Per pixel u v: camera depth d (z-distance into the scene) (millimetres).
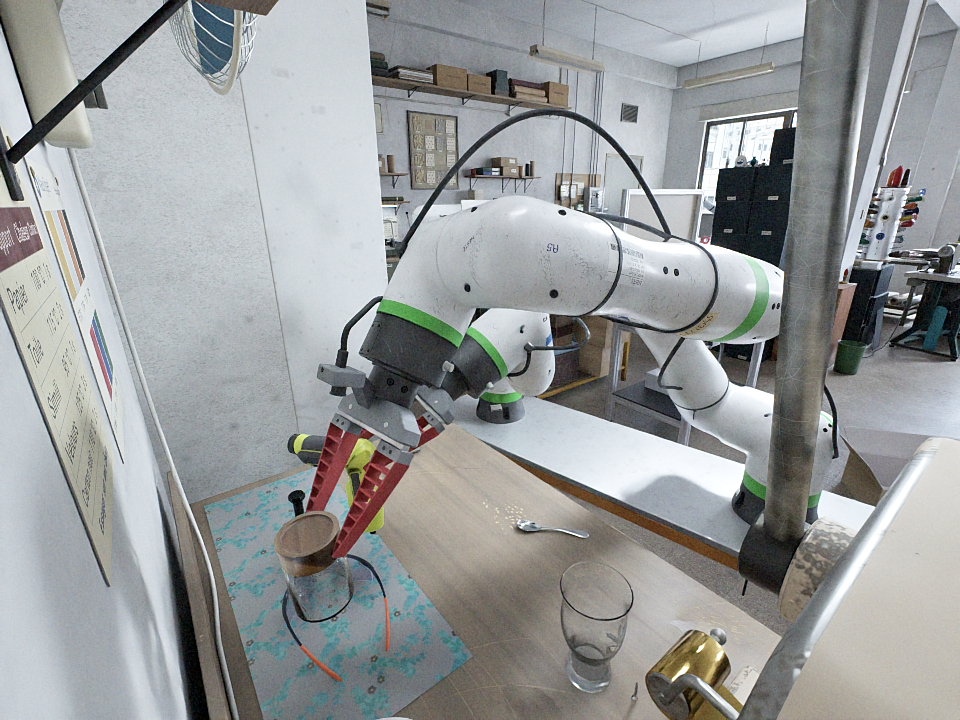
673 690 387
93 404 412
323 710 563
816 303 205
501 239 361
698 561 1889
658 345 849
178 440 1093
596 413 3203
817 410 232
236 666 619
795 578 259
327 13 1048
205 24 620
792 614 264
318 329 1232
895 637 158
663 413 2686
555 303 416
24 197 351
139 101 891
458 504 943
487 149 6235
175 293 1011
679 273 487
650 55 7409
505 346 700
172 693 434
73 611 218
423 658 626
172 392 1058
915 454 279
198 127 958
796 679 148
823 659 151
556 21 5941
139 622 368
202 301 1047
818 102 172
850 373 3820
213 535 863
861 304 4155
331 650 638
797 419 235
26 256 306
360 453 657
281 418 1235
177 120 934
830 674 147
